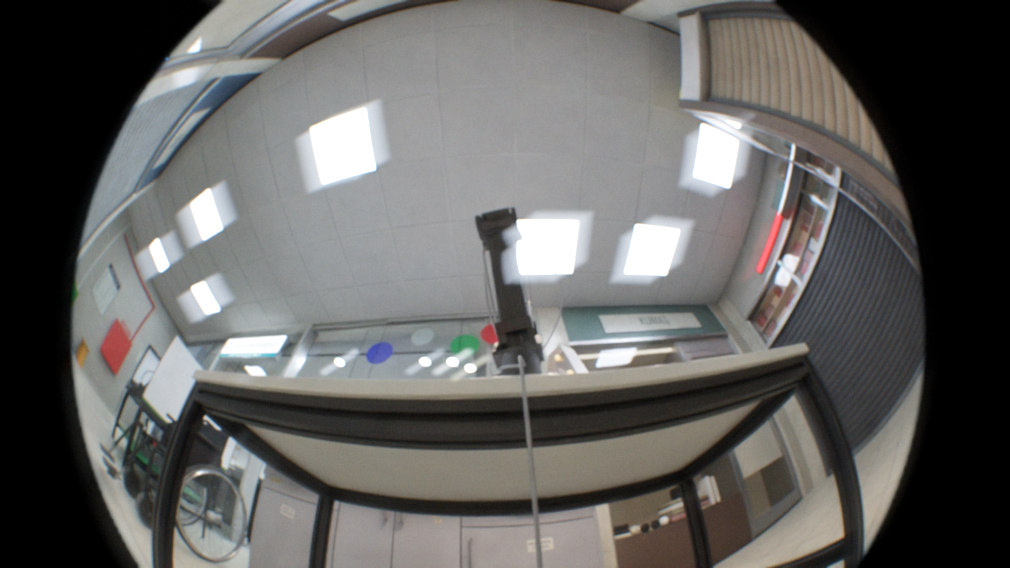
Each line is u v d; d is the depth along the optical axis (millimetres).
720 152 1636
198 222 1705
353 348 3194
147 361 1040
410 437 298
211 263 2176
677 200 2103
